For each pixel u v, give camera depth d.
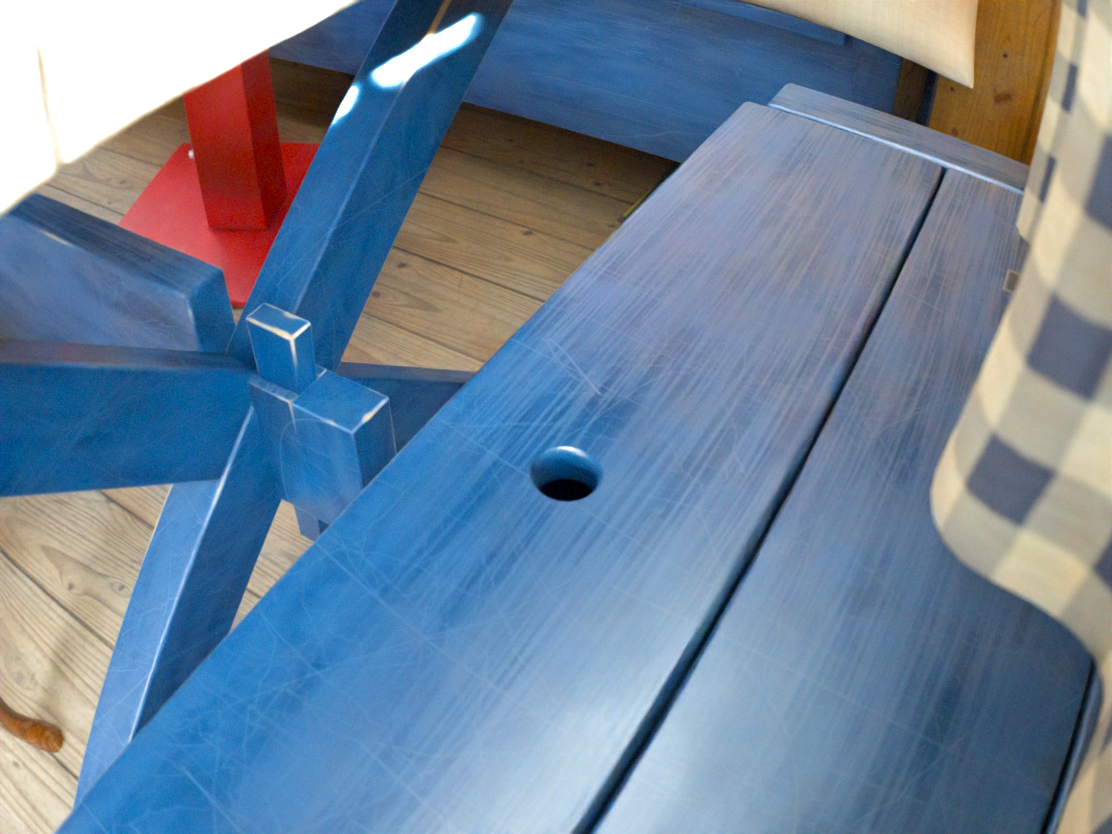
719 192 0.677
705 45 1.081
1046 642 0.409
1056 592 0.241
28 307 0.721
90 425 0.477
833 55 1.005
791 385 0.534
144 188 1.531
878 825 0.349
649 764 0.372
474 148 1.610
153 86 0.201
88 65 0.180
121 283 0.602
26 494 0.447
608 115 1.214
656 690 0.397
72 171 1.590
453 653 0.409
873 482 0.483
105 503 1.038
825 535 0.458
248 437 0.608
